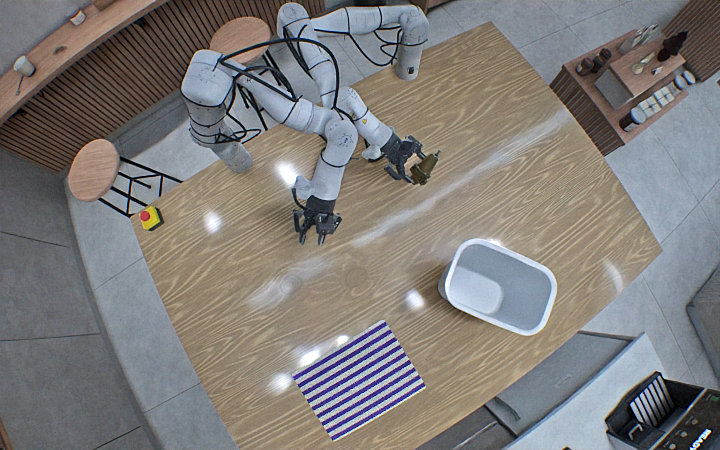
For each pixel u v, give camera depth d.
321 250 1.190
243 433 1.041
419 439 1.044
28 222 1.583
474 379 1.090
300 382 1.083
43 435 1.024
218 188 1.240
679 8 2.569
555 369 1.260
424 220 1.215
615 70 1.508
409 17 1.036
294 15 0.888
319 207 0.849
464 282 1.160
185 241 1.194
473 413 1.341
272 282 1.163
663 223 2.041
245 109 2.211
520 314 0.963
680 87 1.573
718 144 2.201
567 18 2.438
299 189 0.807
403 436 1.046
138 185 2.089
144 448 1.573
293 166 1.260
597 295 1.152
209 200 1.230
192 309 1.138
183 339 1.113
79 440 1.199
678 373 1.800
